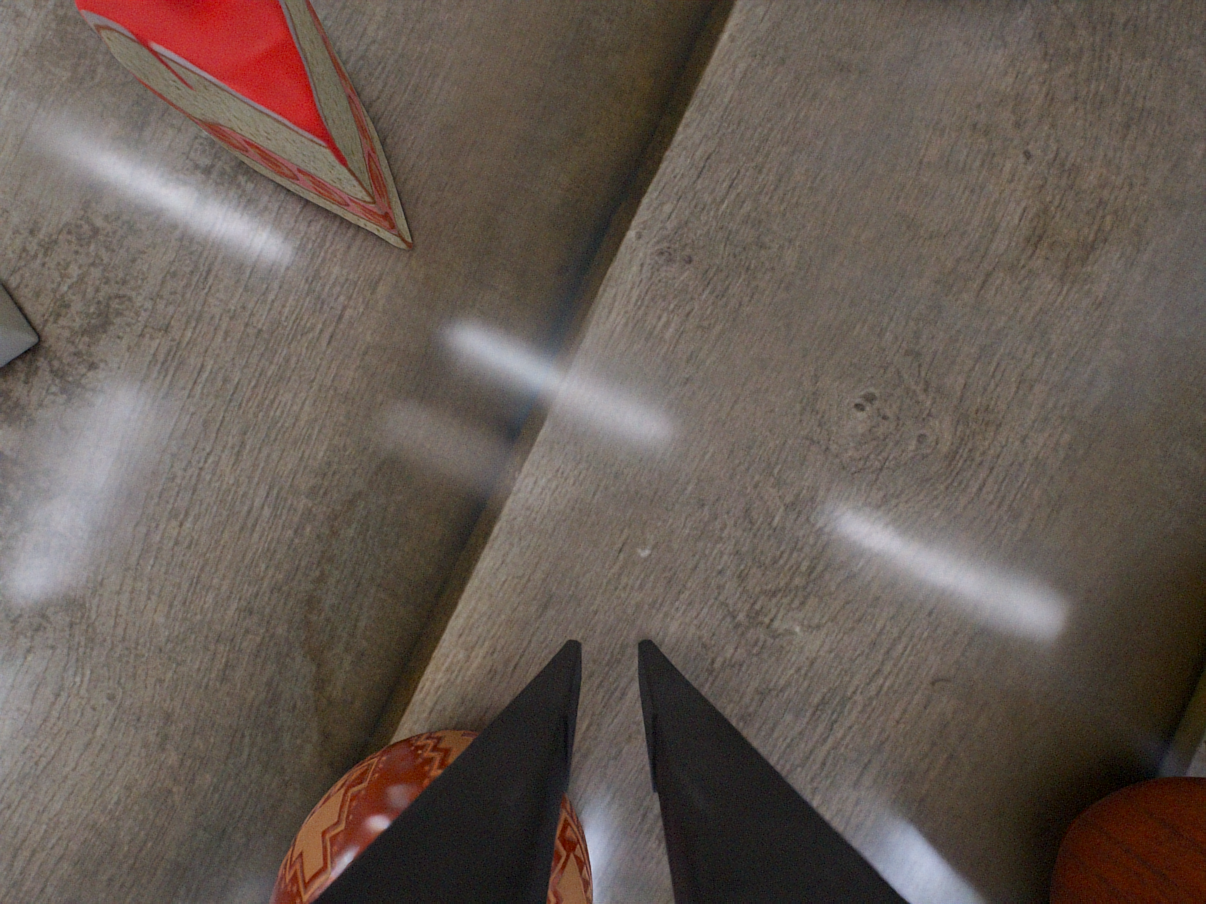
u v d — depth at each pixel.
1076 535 0.183
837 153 0.186
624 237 0.186
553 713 0.096
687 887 0.059
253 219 0.187
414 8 0.188
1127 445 0.183
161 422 0.185
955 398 0.184
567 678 0.115
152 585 0.184
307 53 0.132
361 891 0.053
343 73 0.164
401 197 0.187
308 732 0.183
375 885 0.054
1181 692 0.182
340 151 0.132
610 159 0.186
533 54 0.187
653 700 0.104
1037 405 0.184
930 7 0.187
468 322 0.186
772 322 0.185
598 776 0.182
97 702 0.184
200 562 0.184
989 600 0.182
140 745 0.183
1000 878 0.181
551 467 0.184
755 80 0.187
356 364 0.185
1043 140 0.186
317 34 0.150
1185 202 0.185
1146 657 0.182
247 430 0.185
